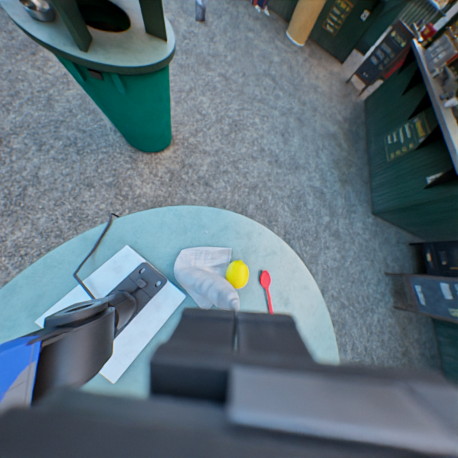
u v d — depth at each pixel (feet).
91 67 2.116
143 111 3.115
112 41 2.242
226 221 1.178
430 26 9.240
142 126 3.467
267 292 1.093
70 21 1.783
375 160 8.119
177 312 0.909
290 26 9.357
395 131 7.590
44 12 1.926
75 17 1.847
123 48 2.271
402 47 8.489
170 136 4.533
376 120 9.003
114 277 0.834
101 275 0.819
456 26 7.111
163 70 2.772
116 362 0.744
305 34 9.374
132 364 0.783
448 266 6.117
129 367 0.777
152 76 2.643
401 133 7.266
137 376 0.777
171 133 4.589
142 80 2.582
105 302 0.518
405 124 7.236
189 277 0.725
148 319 0.831
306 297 1.218
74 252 0.834
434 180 5.283
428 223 6.657
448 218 6.013
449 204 5.361
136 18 2.527
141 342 0.795
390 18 11.146
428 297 5.228
